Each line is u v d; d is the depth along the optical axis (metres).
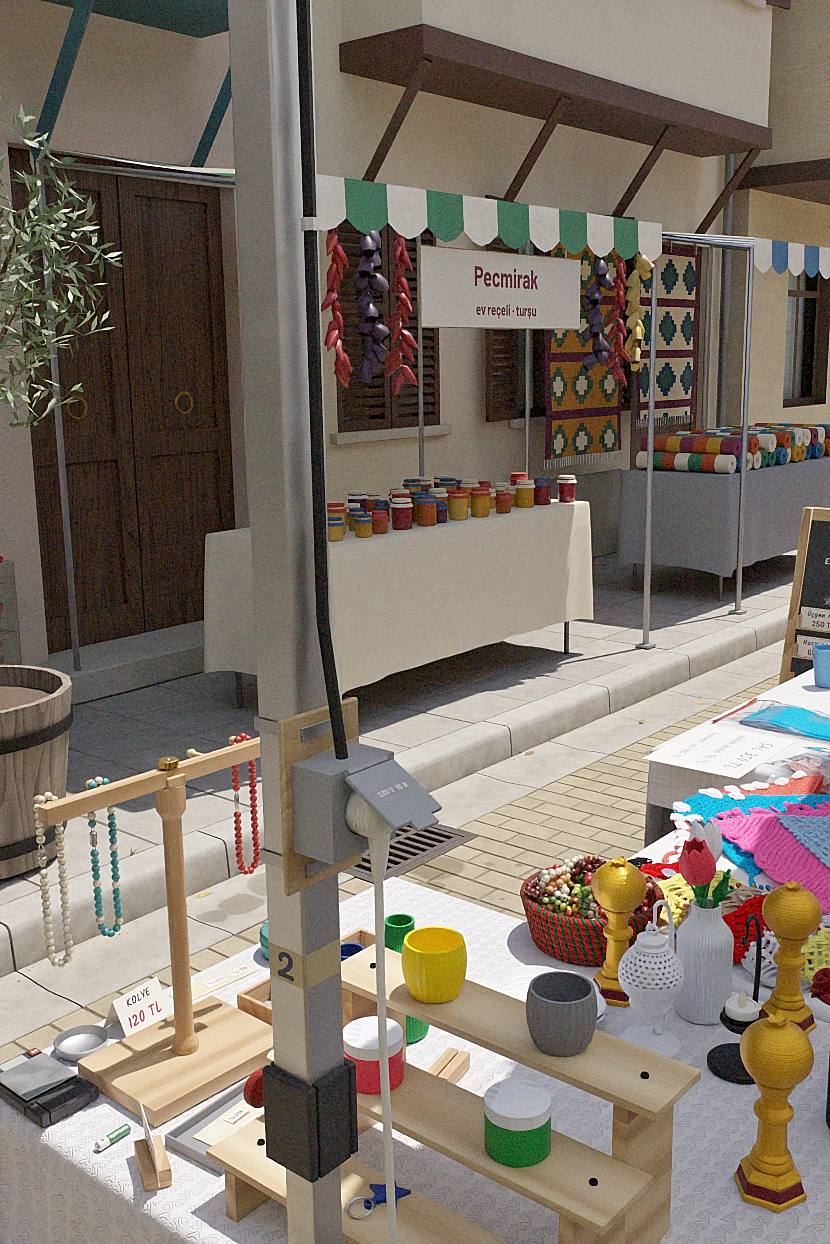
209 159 5.893
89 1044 1.506
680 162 9.275
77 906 3.394
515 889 3.698
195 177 4.326
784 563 8.617
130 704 5.324
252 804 1.530
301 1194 0.960
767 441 7.533
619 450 8.537
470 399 7.669
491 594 5.416
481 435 7.800
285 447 0.826
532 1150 1.079
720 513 7.140
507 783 4.637
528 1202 1.215
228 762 1.438
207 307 6.145
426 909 1.864
